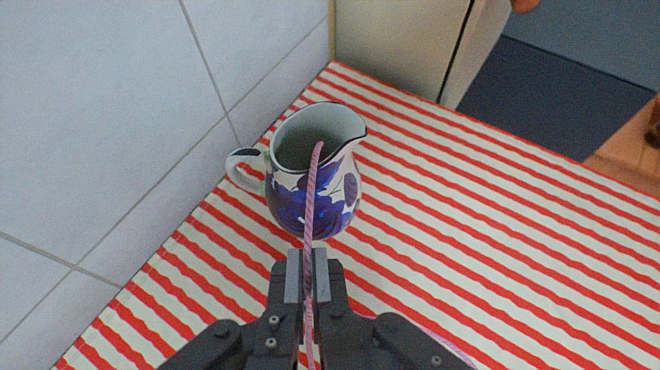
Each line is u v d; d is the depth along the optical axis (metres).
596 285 0.266
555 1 0.544
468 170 0.319
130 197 0.235
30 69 0.150
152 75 0.205
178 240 0.293
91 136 0.190
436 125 0.345
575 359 0.241
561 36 0.577
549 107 0.687
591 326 0.252
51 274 0.209
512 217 0.295
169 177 0.259
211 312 0.263
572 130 0.696
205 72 0.240
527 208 0.299
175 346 0.253
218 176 0.313
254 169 0.325
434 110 0.354
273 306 0.124
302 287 0.139
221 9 0.225
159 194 0.258
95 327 0.260
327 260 0.156
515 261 0.276
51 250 0.202
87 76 0.172
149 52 0.196
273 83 0.317
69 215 0.201
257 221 0.299
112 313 0.265
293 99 0.362
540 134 0.746
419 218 0.297
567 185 0.309
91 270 0.236
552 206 0.299
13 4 0.134
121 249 0.251
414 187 0.312
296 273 0.142
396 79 0.390
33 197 0.178
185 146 0.258
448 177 0.316
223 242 0.291
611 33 0.533
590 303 0.259
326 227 0.237
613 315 0.255
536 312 0.257
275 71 0.311
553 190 0.307
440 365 0.102
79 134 0.183
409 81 0.381
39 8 0.142
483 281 0.269
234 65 0.261
